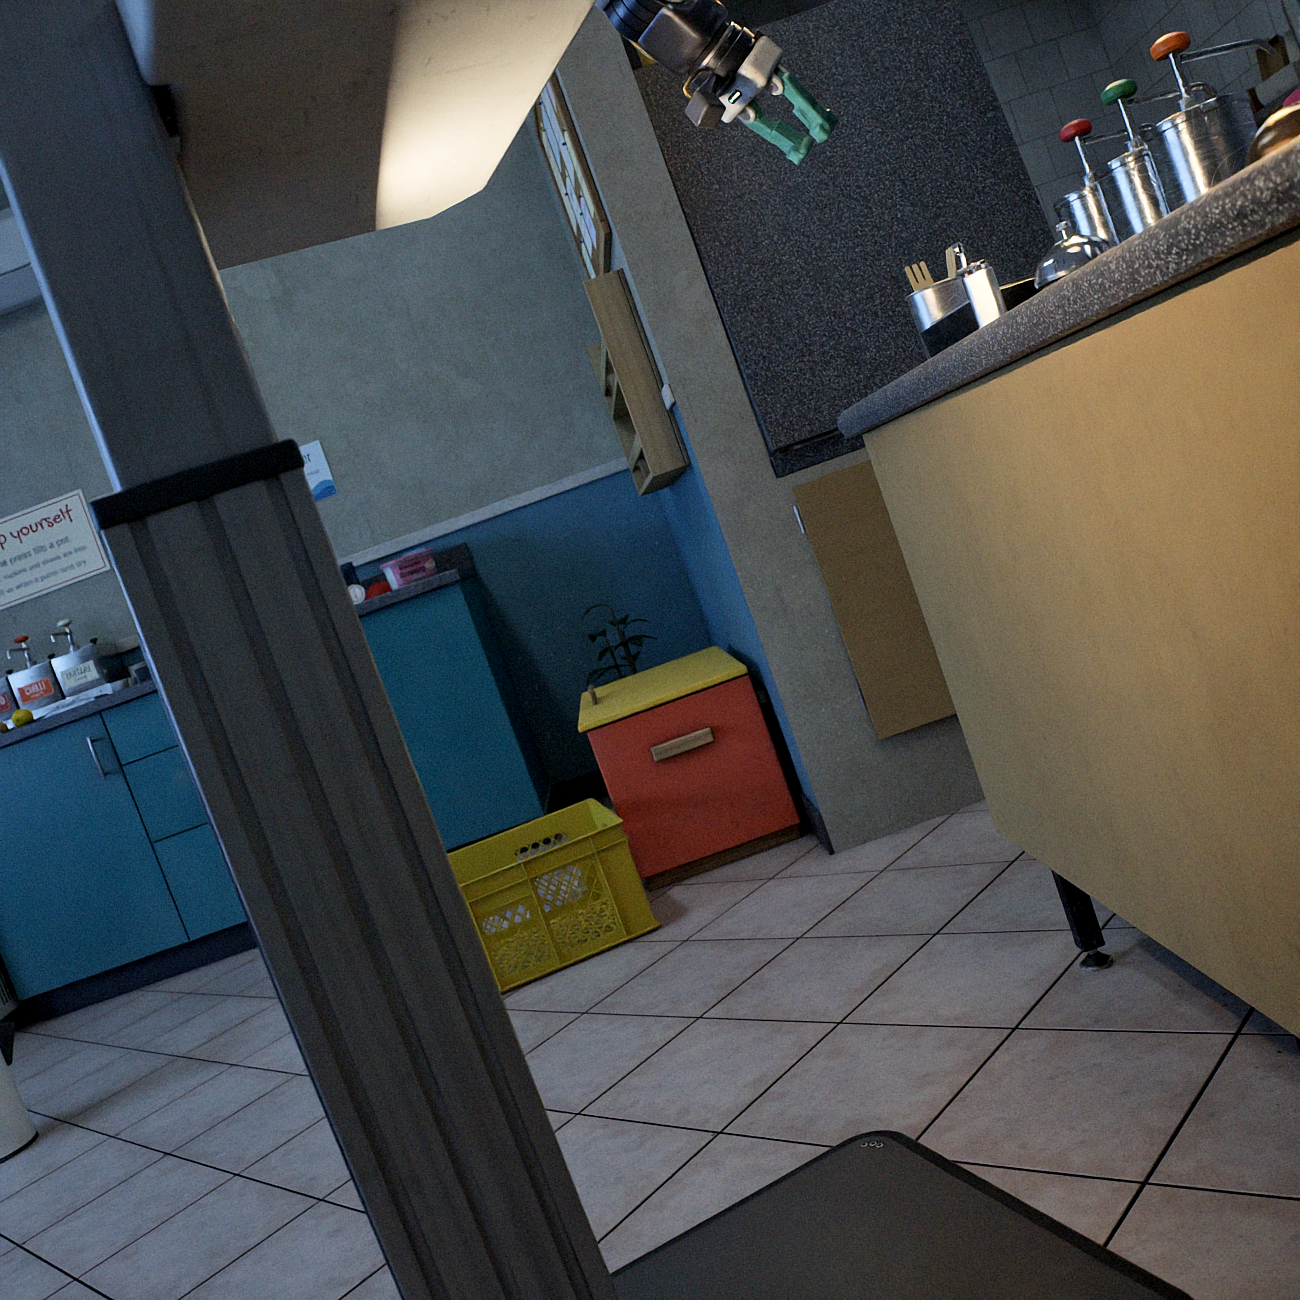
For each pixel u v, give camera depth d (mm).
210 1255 1850
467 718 3853
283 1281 1692
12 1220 2274
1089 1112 1420
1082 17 5546
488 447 4323
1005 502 1290
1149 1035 1539
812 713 2747
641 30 1108
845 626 2706
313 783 642
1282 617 824
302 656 639
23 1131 2698
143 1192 2197
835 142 2687
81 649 4091
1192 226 712
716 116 1086
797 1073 1785
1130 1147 1325
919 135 2685
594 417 4325
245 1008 3243
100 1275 1907
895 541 2685
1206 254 715
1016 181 2676
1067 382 1032
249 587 632
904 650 2706
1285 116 771
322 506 4322
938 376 1270
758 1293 898
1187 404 849
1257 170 639
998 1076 1576
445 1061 653
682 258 2674
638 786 2961
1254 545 827
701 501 2924
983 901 2181
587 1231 674
